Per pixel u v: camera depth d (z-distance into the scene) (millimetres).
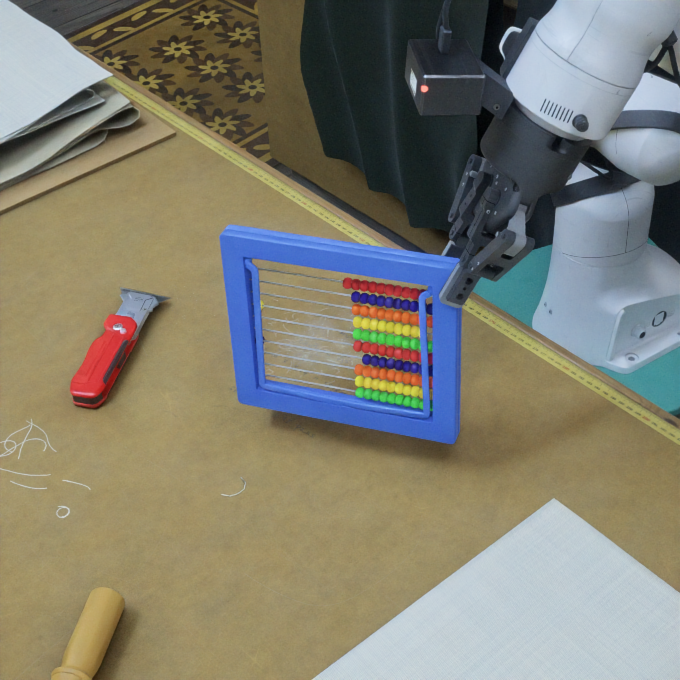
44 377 1311
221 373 1306
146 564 1127
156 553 1136
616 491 1170
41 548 1145
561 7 932
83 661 1019
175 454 1225
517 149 969
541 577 1100
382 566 1116
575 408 1251
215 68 3365
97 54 3442
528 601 1082
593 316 1537
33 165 1564
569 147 965
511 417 1245
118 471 1211
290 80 2641
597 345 1557
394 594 1094
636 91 1322
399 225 2597
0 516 1175
